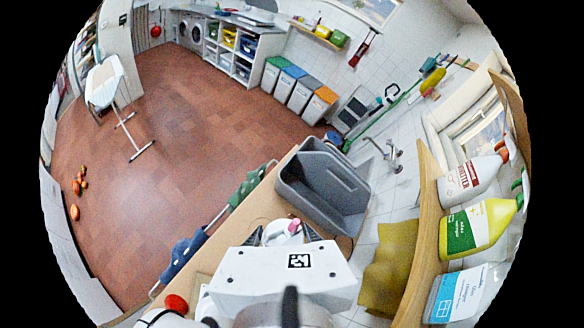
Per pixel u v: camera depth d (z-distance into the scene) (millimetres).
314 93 1770
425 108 705
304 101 1925
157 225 978
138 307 220
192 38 1840
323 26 1339
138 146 1162
